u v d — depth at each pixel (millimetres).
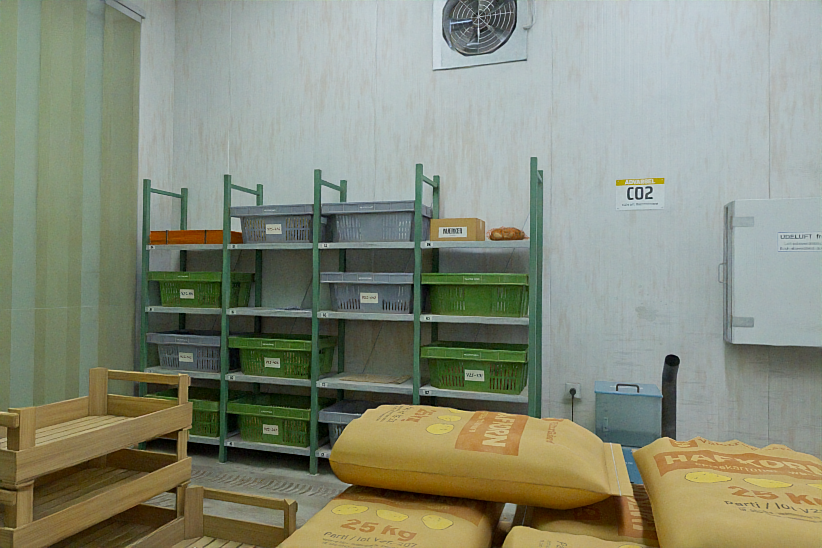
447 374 3227
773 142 3082
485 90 3583
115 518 1970
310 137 3965
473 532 1299
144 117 4061
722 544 885
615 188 3331
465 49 3818
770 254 2858
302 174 3979
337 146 3898
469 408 3581
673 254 3228
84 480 1847
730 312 2969
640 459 1453
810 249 2804
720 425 3139
